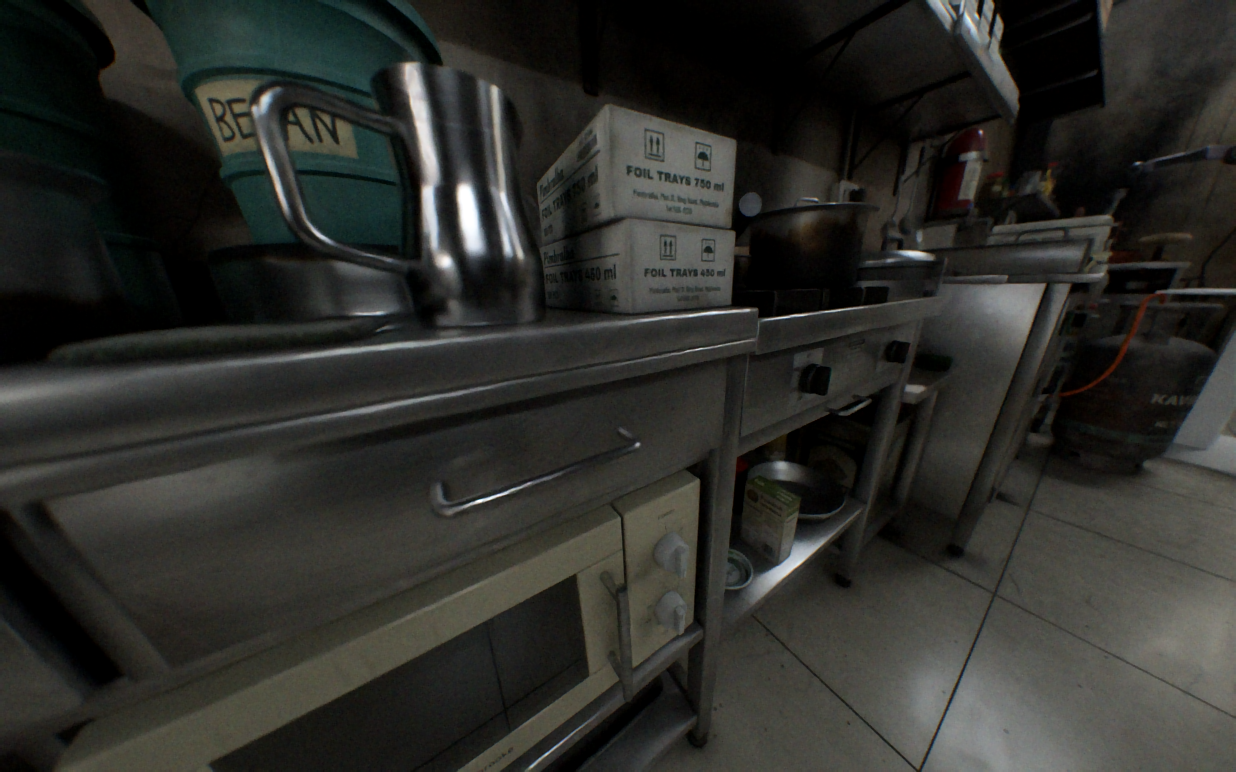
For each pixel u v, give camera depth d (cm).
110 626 14.3
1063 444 147.7
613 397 25.9
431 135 16.8
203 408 12.2
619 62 57.4
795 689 66.8
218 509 14.6
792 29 66.1
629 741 51.1
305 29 20.9
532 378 19.5
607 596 33.8
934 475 98.9
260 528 15.7
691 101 67.5
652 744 50.7
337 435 14.8
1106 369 130.1
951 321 88.5
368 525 18.4
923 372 84.5
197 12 19.2
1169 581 85.4
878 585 89.4
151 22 30.7
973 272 83.7
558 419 23.6
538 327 19.1
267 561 16.1
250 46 20.1
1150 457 127.6
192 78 20.7
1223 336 199.2
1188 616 76.1
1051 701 62.3
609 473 27.8
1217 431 143.8
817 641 75.8
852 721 61.3
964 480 93.0
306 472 16.1
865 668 69.9
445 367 16.6
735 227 31.5
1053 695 63.2
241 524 15.2
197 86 21.2
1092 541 100.4
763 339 31.7
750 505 65.0
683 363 26.3
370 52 23.5
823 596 86.9
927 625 78.2
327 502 17.0
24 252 12.4
